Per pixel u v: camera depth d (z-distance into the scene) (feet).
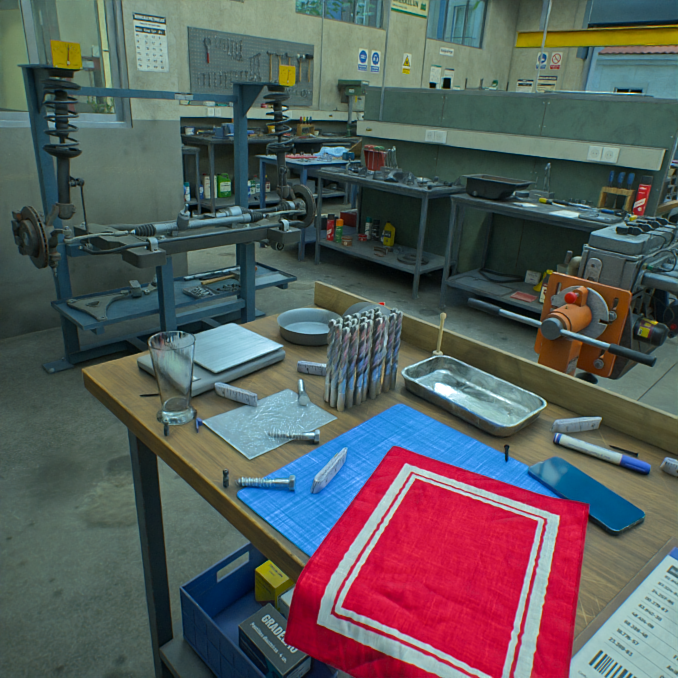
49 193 8.482
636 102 11.052
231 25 21.103
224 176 22.950
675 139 10.779
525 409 3.174
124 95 8.851
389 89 15.203
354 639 1.834
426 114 14.559
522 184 11.500
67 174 7.583
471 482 2.529
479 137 13.291
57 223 8.700
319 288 4.530
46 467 7.042
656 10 28.301
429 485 2.492
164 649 4.244
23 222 7.441
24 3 9.106
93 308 8.811
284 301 13.208
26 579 5.448
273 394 3.186
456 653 1.738
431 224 15.286
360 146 17.367
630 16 29.171
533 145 12.407
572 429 2.988
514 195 12.780
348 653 1.836
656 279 5.520
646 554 2.190
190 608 4.077
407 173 14.298
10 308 10.347
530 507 2.393
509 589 1.982
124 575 5.560
